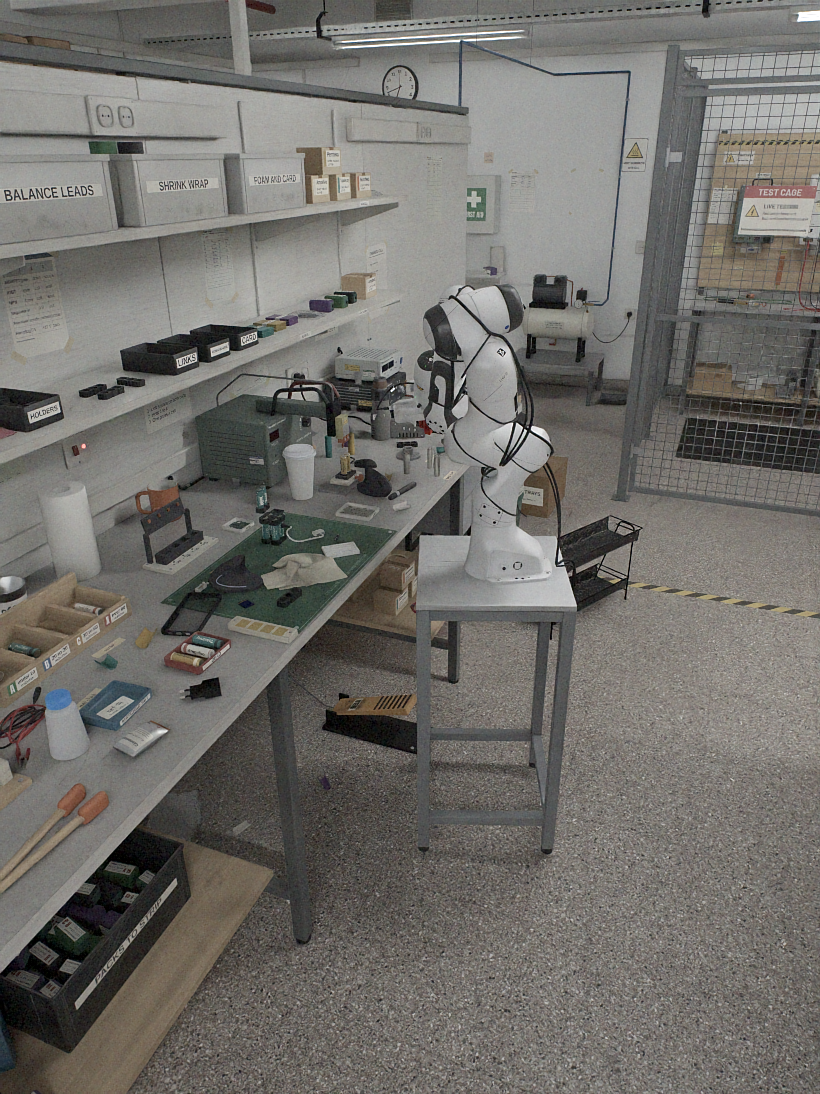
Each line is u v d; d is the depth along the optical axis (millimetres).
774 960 1927
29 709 1382
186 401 2283
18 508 1784
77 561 1792
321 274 2963
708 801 2400
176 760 1274
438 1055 1731
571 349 6543
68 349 1883
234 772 2530
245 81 2355
